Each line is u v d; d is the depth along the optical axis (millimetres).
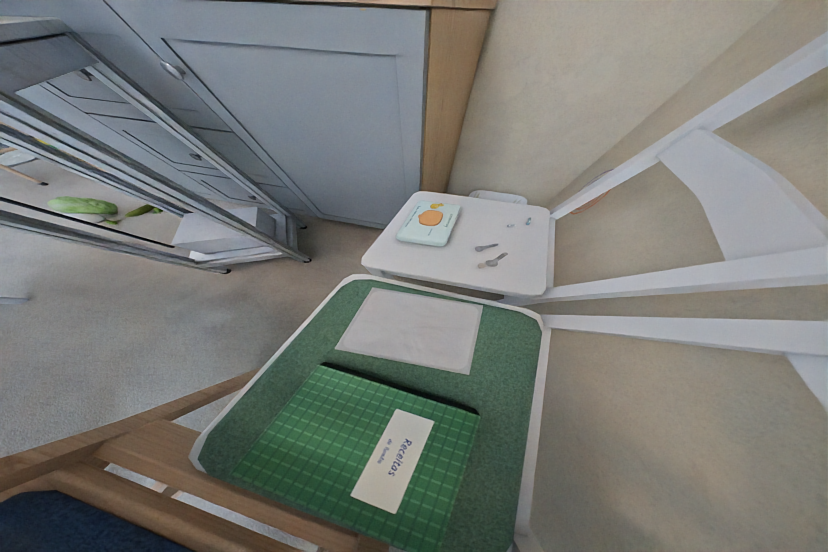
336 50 278
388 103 336
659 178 366
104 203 941
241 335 661
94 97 472
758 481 144
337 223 1009
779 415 149
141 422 249
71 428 509
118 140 635
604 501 215
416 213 403
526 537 185
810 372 111
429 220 383
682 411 195
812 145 204
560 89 484
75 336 644
